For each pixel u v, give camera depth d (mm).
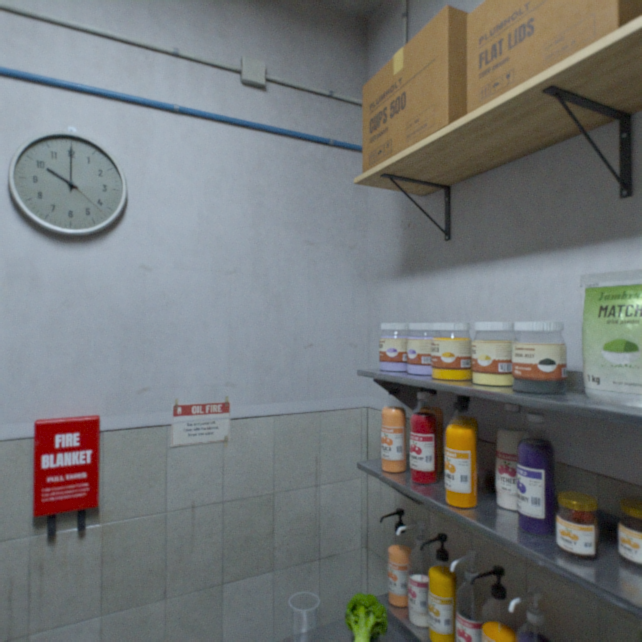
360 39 1964
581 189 1108
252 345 1720
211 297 1651
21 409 1380
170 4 1599
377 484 1880
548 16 867
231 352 1682
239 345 1697
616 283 902
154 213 1565
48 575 1406
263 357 1739
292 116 1810
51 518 1391
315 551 1829
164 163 1582
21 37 1394
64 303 1436
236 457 1685
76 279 1453
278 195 1778
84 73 1472
